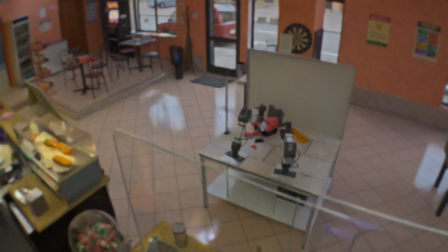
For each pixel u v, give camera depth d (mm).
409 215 2891
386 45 4790
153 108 5414
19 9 5949
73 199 1598
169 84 6570
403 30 4490
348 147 4223
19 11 5974
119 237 2144
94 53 8909
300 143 2936
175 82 6686
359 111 5366
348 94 2769
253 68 3221
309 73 2900
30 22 6453
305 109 3098
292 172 2474
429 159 3870
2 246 2146
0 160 2193
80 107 5156
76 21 8010
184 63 6974
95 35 8739
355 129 4724
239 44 6481
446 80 4353
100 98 5529
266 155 2745
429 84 4595
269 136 3060
